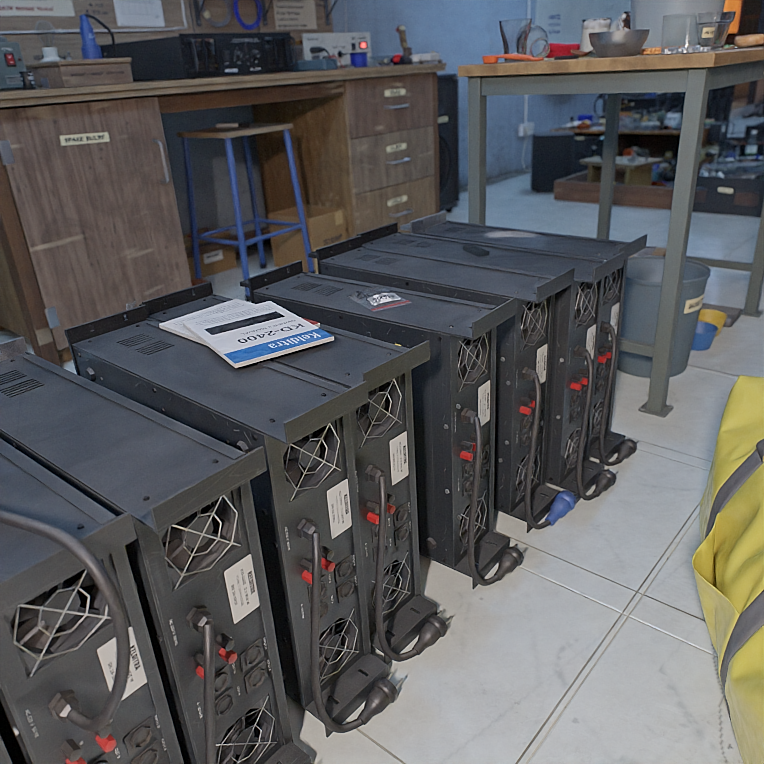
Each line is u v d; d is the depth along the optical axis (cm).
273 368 93.8
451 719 97.8
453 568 122.5
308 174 322.7
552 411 138.1
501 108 509.8
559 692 100.9
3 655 59.3
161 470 71.8
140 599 72.1
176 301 122.0
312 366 94.5
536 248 145.0
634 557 126.7
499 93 173.2
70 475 72.2
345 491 92.1
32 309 212.8
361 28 384.9
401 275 132.2
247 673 83.2
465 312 111.1
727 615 91.3
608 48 152.8
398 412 100.6
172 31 298.9
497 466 133.5
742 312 235.8
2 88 206.8
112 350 104.3
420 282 129.3
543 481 143.9
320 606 93.3
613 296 145.7
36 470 72.6
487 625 113.5
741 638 85.3
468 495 120.7
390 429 99.8
